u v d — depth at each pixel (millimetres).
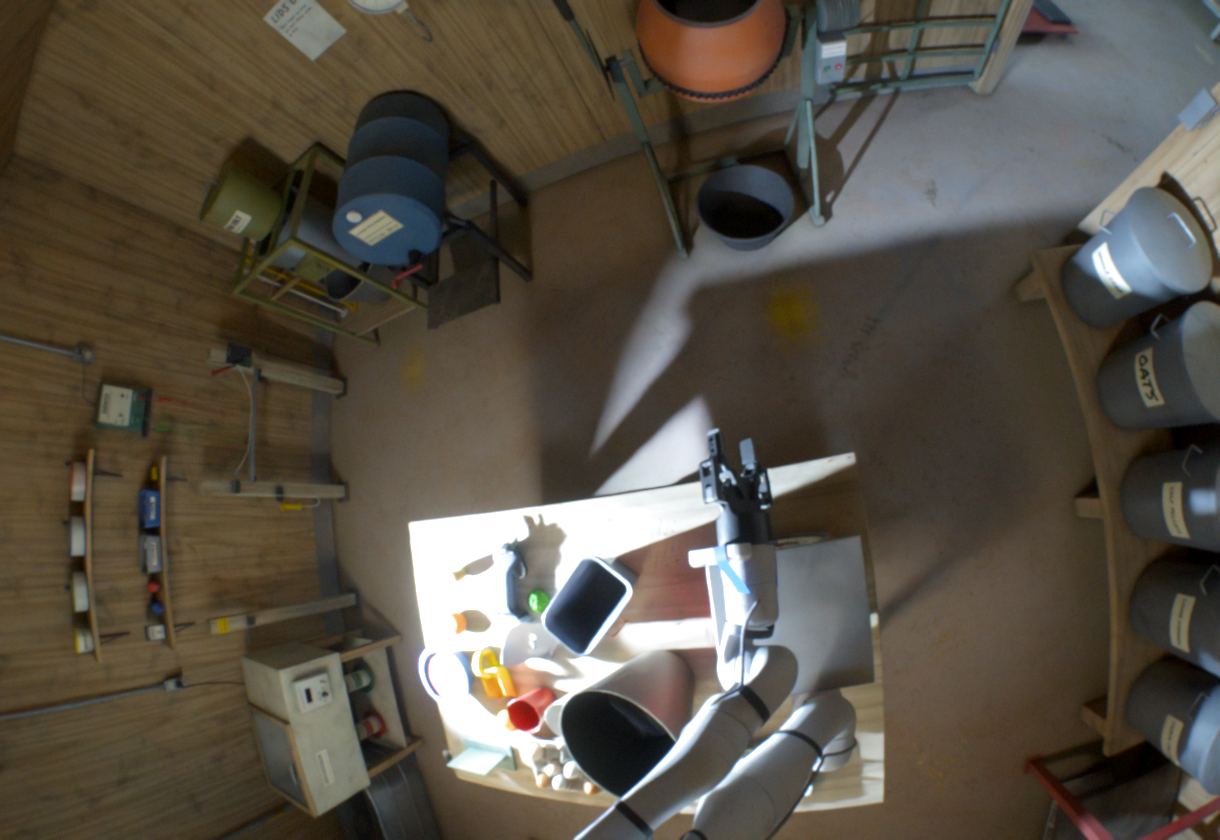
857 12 809
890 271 1558
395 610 2218
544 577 1009
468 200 2245
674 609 893
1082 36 1137
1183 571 655
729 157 1840
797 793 363
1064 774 931
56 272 951
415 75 1352
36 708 593
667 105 1766
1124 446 934
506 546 1005
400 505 2287
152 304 1477
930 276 1492
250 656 1546
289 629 1984
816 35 954
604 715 763
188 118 1073
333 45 1084
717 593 618
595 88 1621
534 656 951
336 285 2150
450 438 2212
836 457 822
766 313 1731
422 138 1409
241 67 993
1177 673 611
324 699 1522
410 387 2376
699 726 388
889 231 1573
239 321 2028
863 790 673
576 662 951
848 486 805
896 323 1530
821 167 1712
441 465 2211
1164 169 608
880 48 1352
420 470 2262
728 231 1825
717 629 609
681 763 351
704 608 871
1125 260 725
